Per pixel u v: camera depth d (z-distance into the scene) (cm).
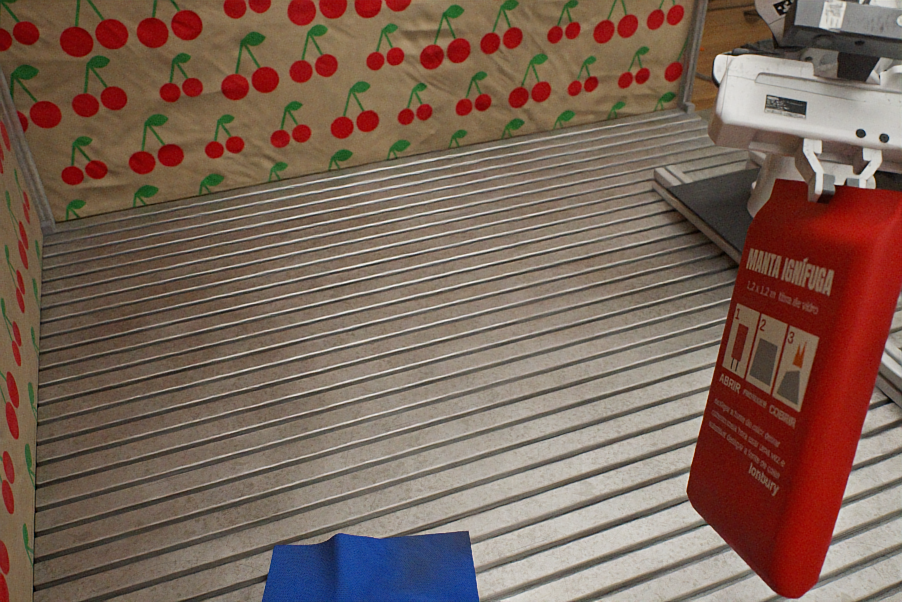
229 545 88.1
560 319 118.3
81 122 132.3
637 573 85.0
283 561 86.3
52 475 95.9
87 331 117.0
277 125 145.1
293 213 142.0
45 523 90.4
